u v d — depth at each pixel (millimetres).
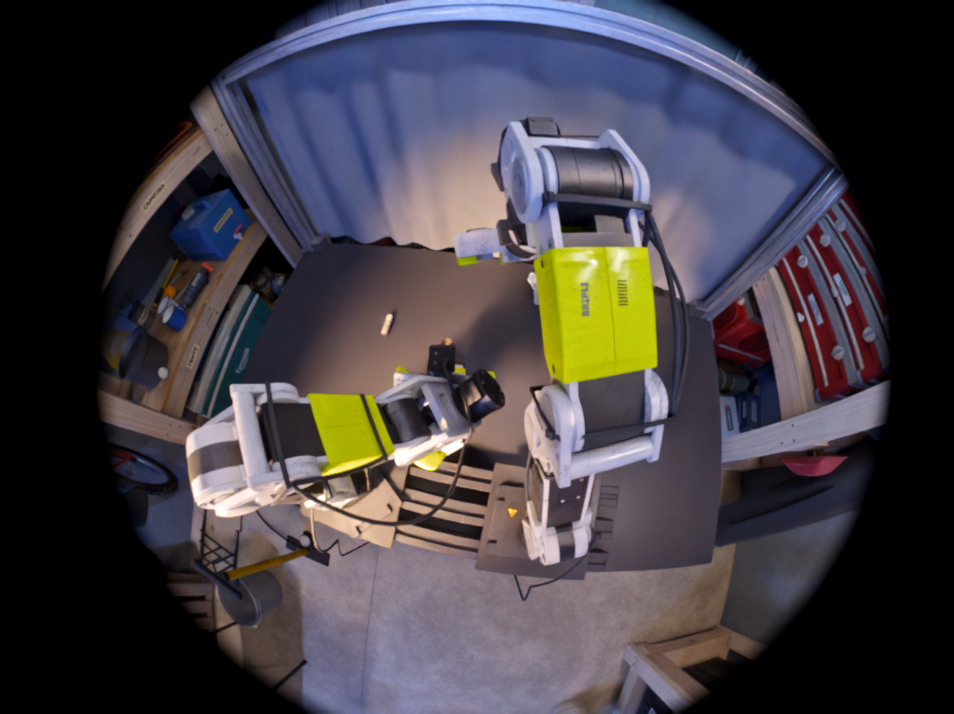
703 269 592
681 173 400
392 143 466
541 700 747
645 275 155
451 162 500
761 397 1182
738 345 1067
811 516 515
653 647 796
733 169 348
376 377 601
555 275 150
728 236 477
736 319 968
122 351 478
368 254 735
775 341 663
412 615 943
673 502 511
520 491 473
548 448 193
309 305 668
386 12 182
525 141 139
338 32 199
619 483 530
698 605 925
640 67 249
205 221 638
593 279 152
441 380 357
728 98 229
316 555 1003
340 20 181
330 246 750
